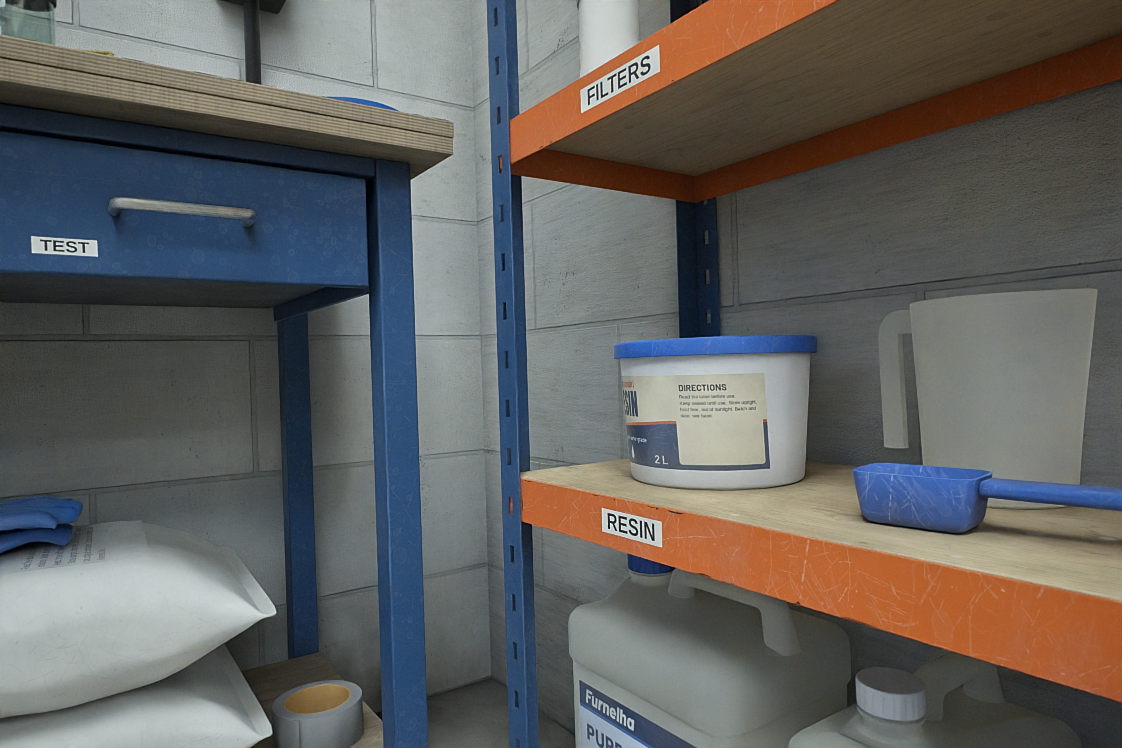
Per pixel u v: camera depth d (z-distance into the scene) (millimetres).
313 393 1209
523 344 753
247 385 1149
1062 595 322
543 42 1184
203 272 669
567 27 1127
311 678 1046
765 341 585
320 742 825
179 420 1093
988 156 620
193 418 1104
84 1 1029
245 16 1121
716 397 592
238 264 687
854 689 742
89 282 743
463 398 1372
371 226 785
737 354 588
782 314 804
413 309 789
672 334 951
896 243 691
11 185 588
